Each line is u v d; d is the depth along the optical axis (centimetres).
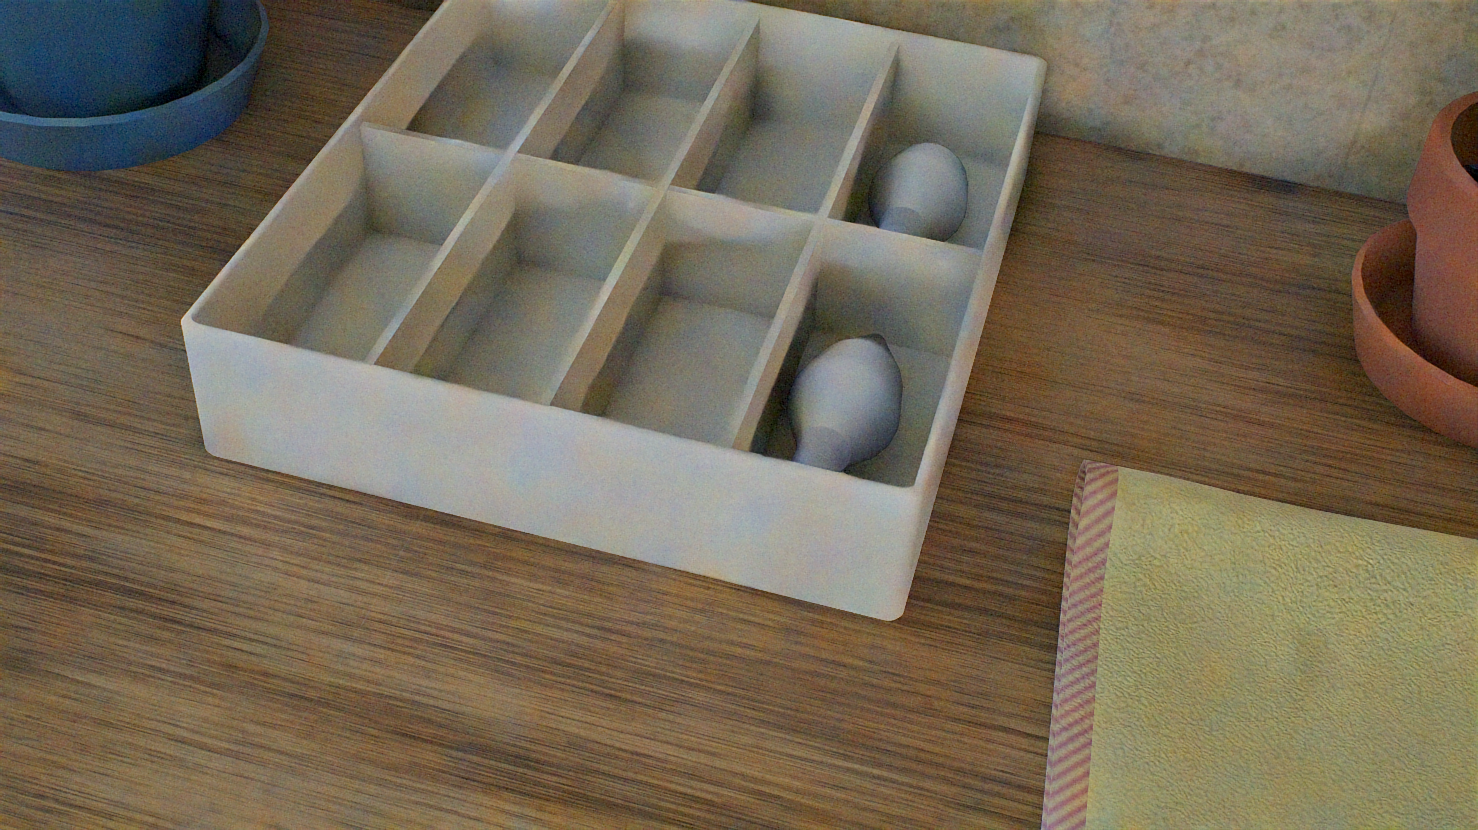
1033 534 52.2
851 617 49.5
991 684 48.0
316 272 57.1
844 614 49.5
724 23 65.0
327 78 68.2
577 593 49.5
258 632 47.9
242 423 51.3
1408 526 53.4
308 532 50.7
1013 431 55.5
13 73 62.0
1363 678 47.8
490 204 55.8
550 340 56.9
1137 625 48.2
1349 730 46.5
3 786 43.8
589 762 45.3
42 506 50.8
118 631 47.6
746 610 49.4
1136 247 63.1
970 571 51.0
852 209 61.1
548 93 59.8
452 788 44.5
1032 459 54.6
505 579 49.8
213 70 67.1
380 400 49.1
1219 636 48.4
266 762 44.8
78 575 49.0
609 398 54.9
